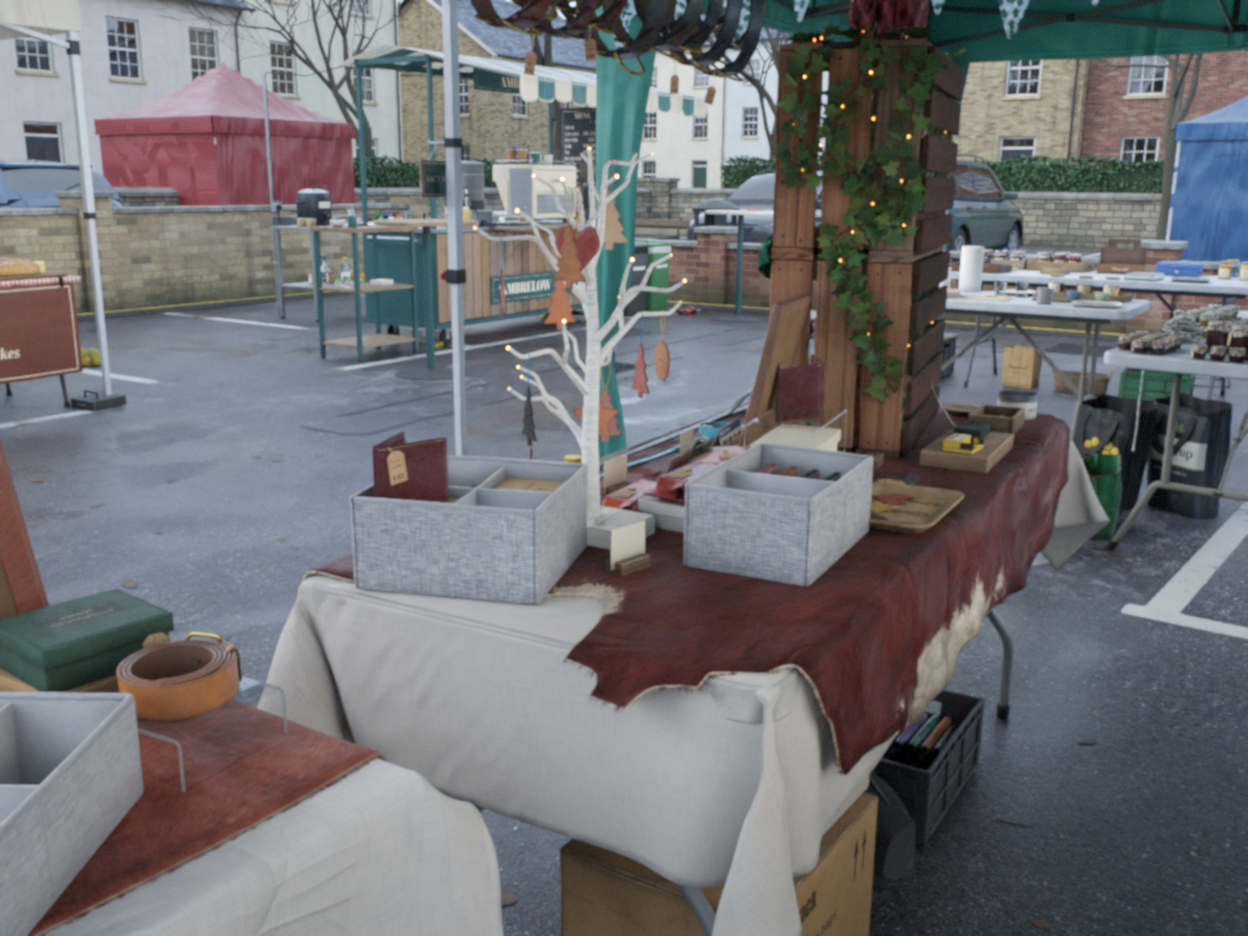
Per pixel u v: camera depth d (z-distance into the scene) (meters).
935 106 2.235
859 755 1.486
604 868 1.715
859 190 2.251
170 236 11.611
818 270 2.329
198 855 0.956
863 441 2.372
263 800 1.038
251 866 0.941
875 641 1.523
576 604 1.535
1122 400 4.835
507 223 9.613
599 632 1.428
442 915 1.112
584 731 1.414
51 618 1.193
